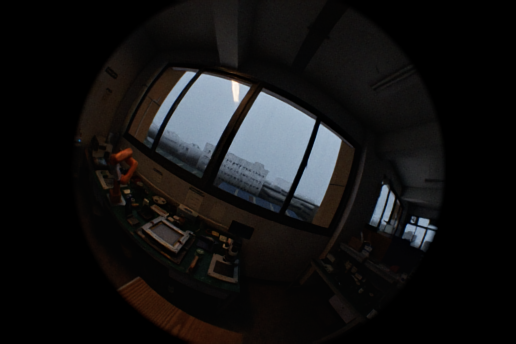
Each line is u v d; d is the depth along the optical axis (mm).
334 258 1102
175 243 643
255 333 316
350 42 435
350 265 987
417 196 1087
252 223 1315
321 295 1070
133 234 430
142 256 552
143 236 490
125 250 443
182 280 465
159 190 1148
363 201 1416
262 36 873
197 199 1242
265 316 627
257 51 1182
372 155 1456
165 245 540
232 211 1290
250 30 752
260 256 1322
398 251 442
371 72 604
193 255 688
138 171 1125
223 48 917
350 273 869
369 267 604
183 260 576
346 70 853
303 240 1393
